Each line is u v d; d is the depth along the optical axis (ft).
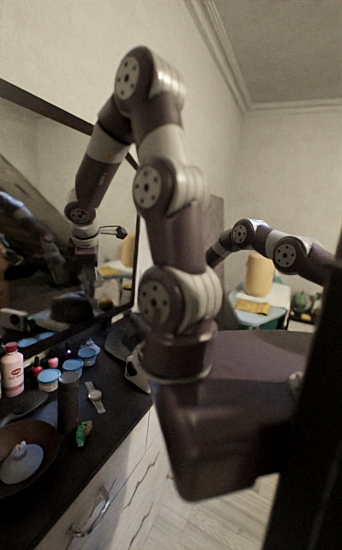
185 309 1.079
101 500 2.093
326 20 4.814
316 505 0.754
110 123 1.329
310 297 8.983
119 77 1.195
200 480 0.850
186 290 1.068
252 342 1.610
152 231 1.147
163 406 1.102
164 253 1.125
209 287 1.186
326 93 7.373
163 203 1.088
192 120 5.578
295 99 7.922
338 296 0.714
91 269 2.178
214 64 6.057
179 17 4.396
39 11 2.360
